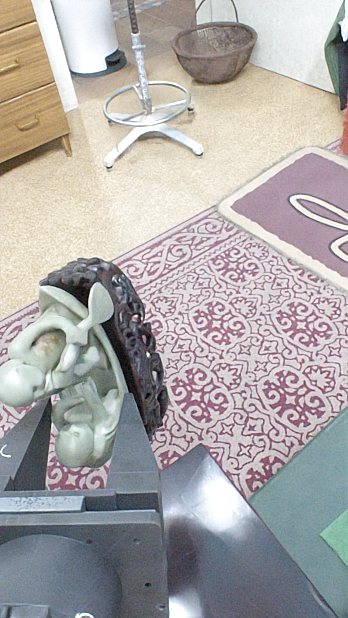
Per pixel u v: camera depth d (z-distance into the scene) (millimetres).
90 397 290
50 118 1930
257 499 697
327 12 2007
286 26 2207
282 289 1486
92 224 1802
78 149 2157
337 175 1811
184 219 1761
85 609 175
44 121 1923
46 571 181
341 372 1277
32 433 264
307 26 2121
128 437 257
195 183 1895
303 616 448
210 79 2310
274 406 1235
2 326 1515
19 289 1622
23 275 1664
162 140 2127
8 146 1901
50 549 190
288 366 1307
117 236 1741
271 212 1715
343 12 1579
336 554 634
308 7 2063
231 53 2169
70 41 2524
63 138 2041
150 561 202
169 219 1771
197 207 1798
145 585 208
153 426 333
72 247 1730
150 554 200
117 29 3057
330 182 1789
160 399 336
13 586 175
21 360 256
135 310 311
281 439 1176
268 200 1760
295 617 448
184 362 1353
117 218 1808
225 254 1612
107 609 185
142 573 204
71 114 2378
